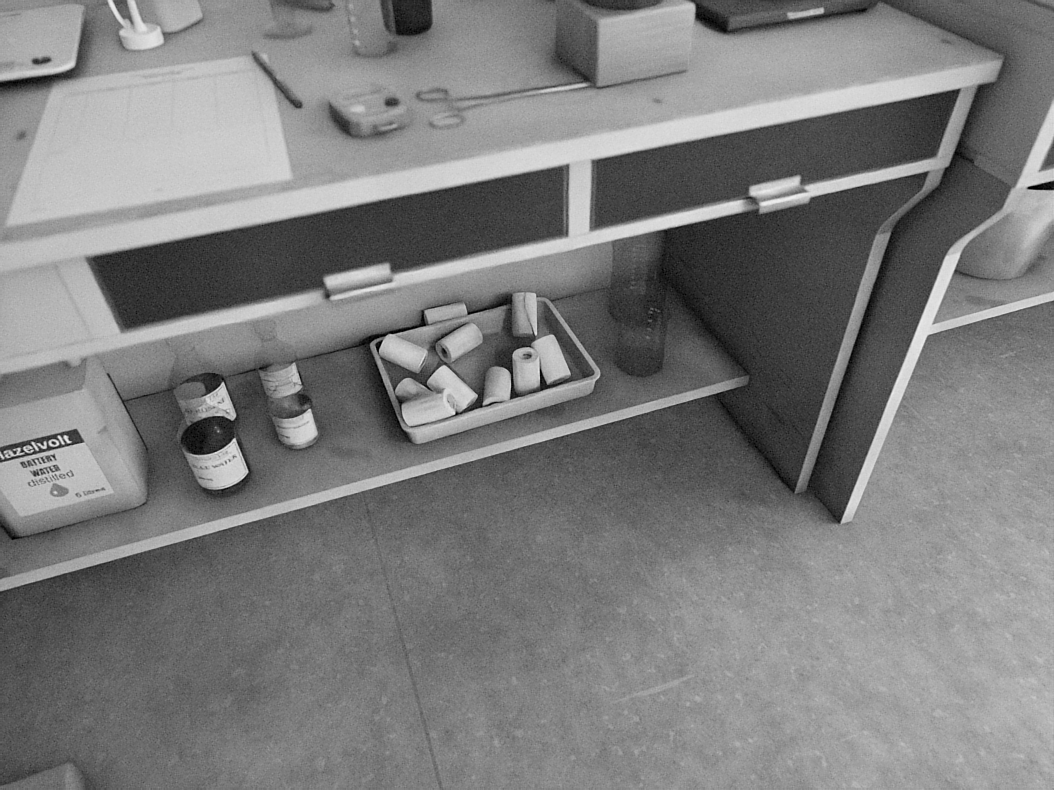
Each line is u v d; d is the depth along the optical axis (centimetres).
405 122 68.6
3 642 115.0
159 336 67.9
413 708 105.9
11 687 109.7
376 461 122.9
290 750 102.2
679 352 140.2
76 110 73.6
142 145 67.7
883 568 120.0
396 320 145.5
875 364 108.4
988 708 103.7
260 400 134.0
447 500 132.2
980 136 83.3
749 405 138.0
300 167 64.0
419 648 112.4
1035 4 74.0
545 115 70.0
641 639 112.4
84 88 77.6
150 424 130.5
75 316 64.3
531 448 140.5
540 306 146.3
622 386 134.1
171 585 121.4
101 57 84.1
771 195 79.4
